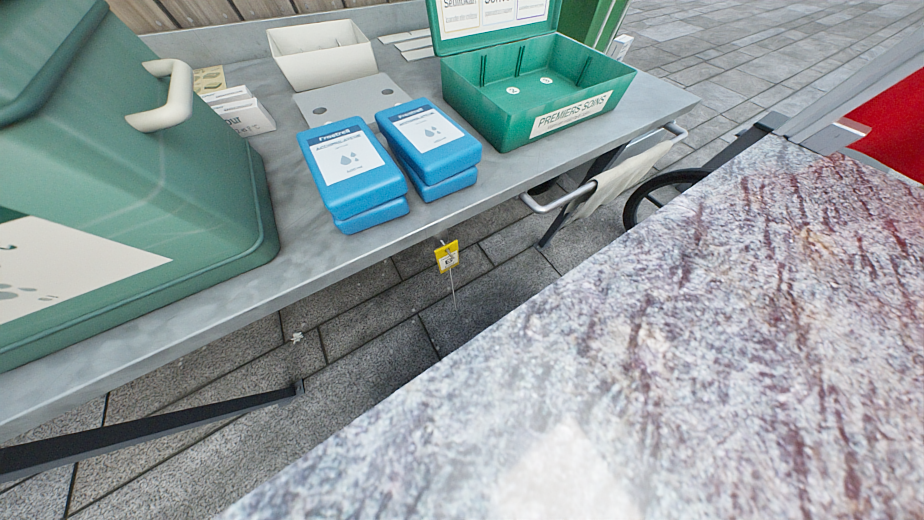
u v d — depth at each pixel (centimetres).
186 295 21.4
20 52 11.0
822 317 14.3
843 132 21.7
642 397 11.8
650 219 18.2
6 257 12.8
